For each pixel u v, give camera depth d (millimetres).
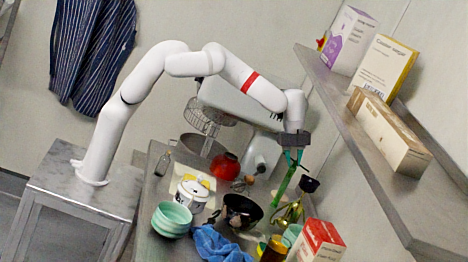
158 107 3227
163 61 2092
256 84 2058
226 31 3094
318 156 2645
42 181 2102
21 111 3191
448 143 1737
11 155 3282
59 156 2298
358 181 2193
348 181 2272
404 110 2028
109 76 3136
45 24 3027
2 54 2980
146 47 3101
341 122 1712
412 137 1563
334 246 1837
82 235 3303
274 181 3092
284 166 3027
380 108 1705
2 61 3014
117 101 2141
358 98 1810
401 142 1508
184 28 3075
